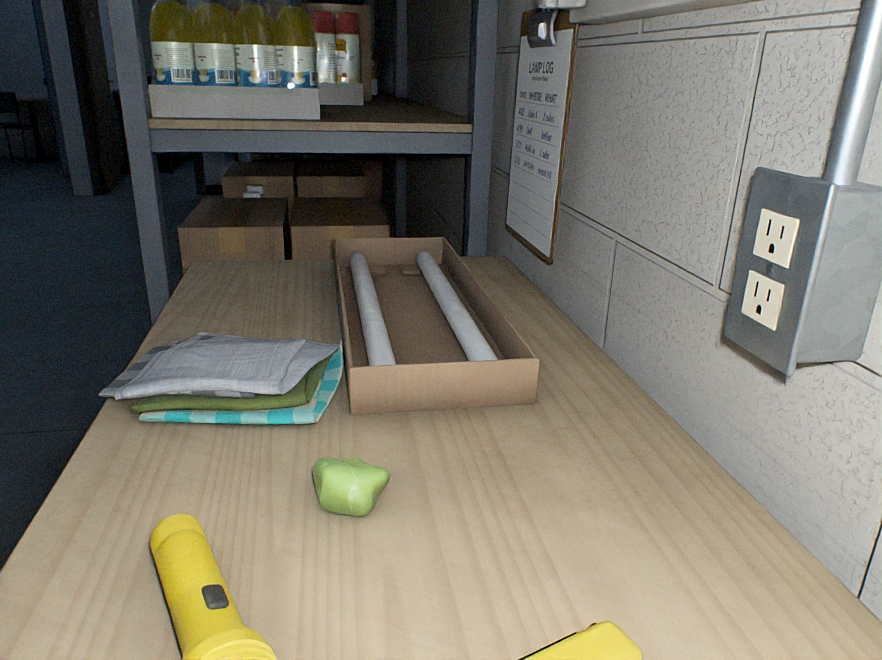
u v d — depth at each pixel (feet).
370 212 4.772
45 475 6.748
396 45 7.041
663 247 2.121
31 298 11.750
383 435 1.828
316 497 1.556
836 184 1.179
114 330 10.450
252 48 3.611
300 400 1.889
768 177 1.341
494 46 3.632
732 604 1.273
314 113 3.769
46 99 26.962
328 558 1.363
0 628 1.173
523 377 1.987
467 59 4.696
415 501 1.551
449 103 5.383
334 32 5.283
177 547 1.232
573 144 2.827
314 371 2.129
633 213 2.314
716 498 1.594
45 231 16.385
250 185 5.751
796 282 1.274
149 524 1.449
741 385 1.752
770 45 1.588
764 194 1.355
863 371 1.353
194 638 1.022
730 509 1.555
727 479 1.671
